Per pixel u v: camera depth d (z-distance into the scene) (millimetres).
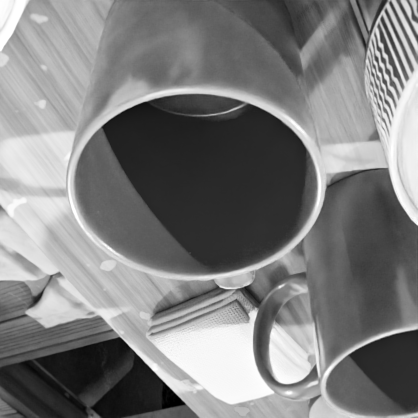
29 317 1728
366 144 314
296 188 230
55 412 2222
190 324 379
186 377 456
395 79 206
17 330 1772
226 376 413
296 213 224
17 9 176
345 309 278
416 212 235
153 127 284
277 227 231
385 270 278
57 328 1761
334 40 275
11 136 310
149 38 202
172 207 254
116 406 2897
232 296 375
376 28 229
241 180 261
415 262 278
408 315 258
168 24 205
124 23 222
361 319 268
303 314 406
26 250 1420
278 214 234
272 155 258
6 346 1828
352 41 275
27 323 1748
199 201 259
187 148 282
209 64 186
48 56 280
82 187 216
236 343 386
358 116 302
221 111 298
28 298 1671
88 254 367
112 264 373
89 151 229
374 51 229
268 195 245
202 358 399
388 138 214
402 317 258
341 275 291
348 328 271
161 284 385
